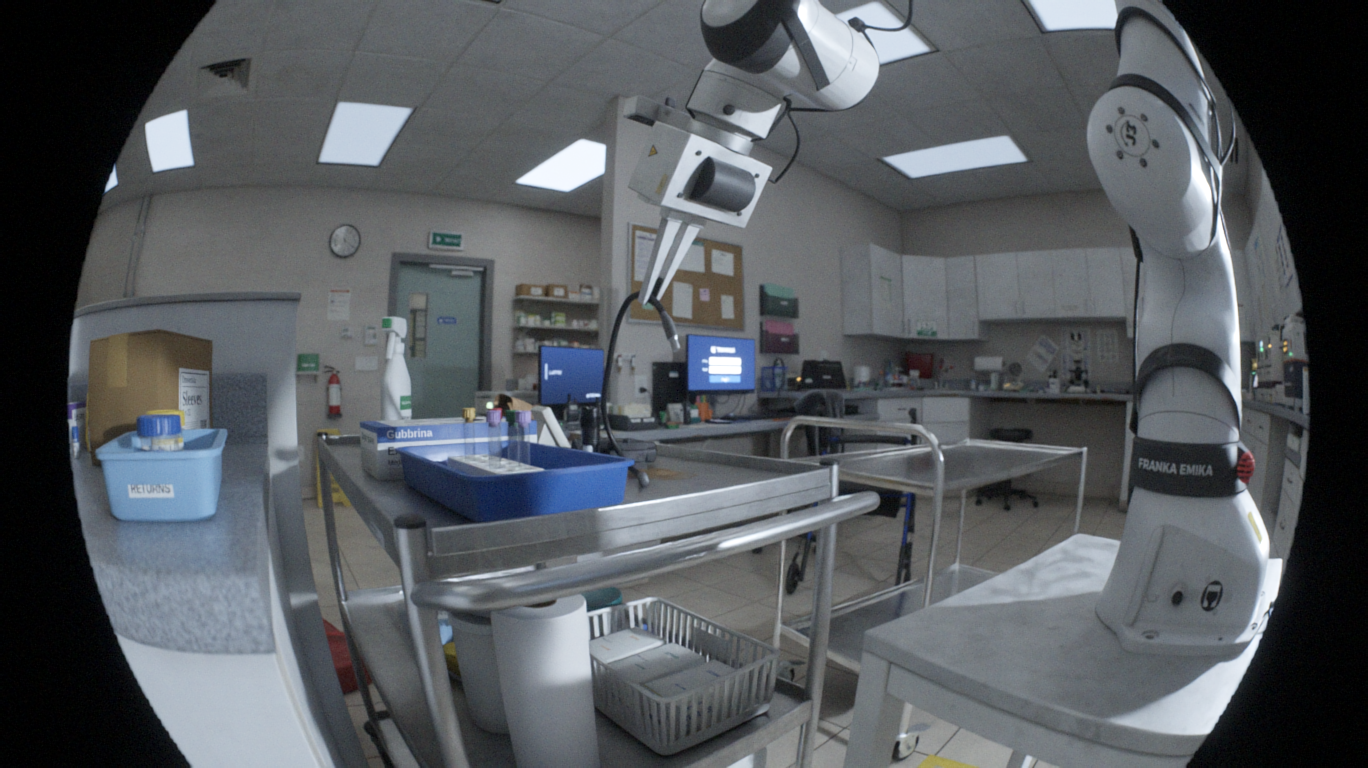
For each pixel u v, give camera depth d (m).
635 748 0.605
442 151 3.692
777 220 4.055
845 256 4.559
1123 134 0.226
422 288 4.767
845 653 1.415
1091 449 3.953
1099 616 0.317
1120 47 0.269
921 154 3.813
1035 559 0.482
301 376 3.948
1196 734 0.108
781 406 3.903
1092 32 1.587
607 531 0.476
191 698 0.144
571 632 0.517
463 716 0.636
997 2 1.689
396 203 4.433
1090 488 3.940
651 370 3.335
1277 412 1.192
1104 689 0.220
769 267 3.999
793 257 4.179
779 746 1.312
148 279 2.717
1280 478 1.274
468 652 0.603
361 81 2.394
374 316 4.389
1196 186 0.201
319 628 0.690
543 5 2.042
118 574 0.113
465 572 0.391
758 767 0.711
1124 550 0.312
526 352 5.288
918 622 0.378
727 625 2.189
